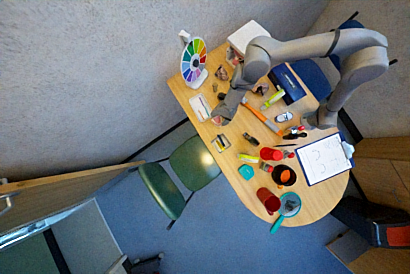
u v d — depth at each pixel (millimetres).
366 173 883
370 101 842
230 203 1248
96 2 234
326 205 487
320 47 159
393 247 624
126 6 275
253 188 531
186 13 377
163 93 707
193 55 427
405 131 711
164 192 566
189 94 599
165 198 538
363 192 1050
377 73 151
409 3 471
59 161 651
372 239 687
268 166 442
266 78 562
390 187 734
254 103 559
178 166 838
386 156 707
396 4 494
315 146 509
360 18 623
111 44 336
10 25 189
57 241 1466
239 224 1221
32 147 451
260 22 594
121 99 558
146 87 587
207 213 1267
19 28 197
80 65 331
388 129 810
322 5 697
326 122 400
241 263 1183
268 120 527
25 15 189
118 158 1177
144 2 289
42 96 329
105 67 386
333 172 491
